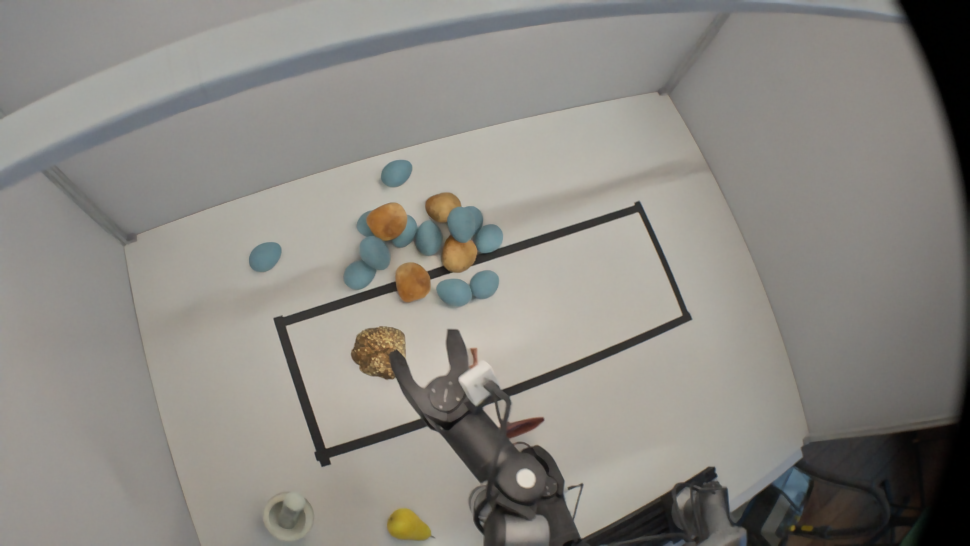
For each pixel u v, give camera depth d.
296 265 1.183
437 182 1.242
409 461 1.076
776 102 0.946
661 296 1.180
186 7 0.637
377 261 1.103
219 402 1.100
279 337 1.140
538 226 1.219
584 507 1.050
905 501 1.703
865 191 0.757
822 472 1.092
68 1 0.532
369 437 1.088
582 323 1.159
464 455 0.656
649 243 1.216
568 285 1.182
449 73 1.017
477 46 0.951
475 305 1.166
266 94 0.899
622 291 1.181
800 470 1.162
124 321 1.057
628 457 1.079
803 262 1.018
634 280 1.189
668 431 1.094
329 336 1.143
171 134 0.903
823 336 0.992
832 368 0.972
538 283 1.182
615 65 1.150
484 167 1.256
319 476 1.065
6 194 0.659
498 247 1.169
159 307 1.152
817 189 0.906
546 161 1.266
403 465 1.074
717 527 0.720
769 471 1.060
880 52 0.585
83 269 0.909
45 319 0.704
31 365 0.623
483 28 0.244
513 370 1.130
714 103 1.169
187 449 1.071
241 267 1.180
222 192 1.172
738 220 1.232
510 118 1.282
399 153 1.261
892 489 1.779
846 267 0.871
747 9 0.268
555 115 1.305
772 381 1.124
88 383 0.791
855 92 0.695
